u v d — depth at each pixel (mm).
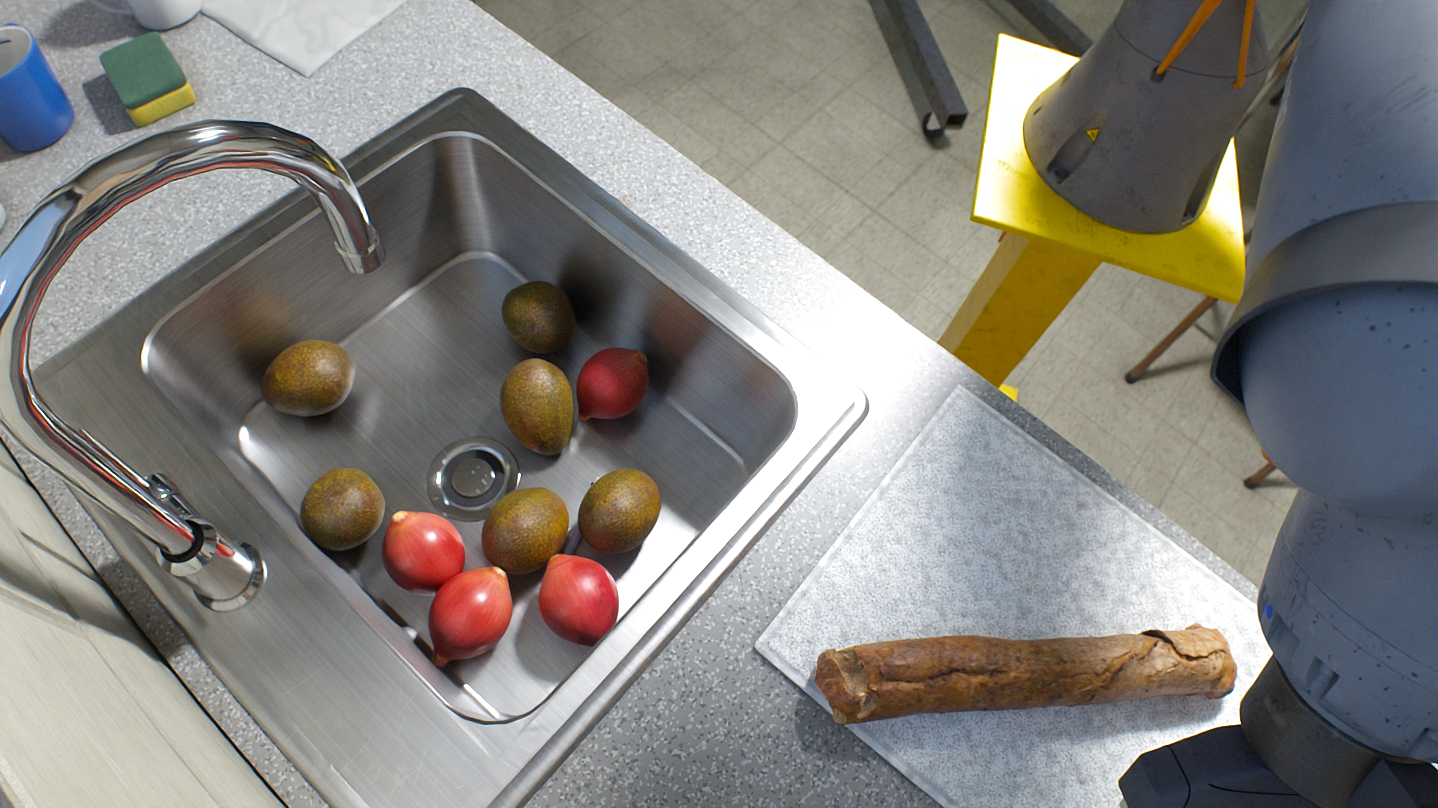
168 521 484
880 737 599
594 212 794
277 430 828
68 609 475
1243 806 282
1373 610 230
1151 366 1940
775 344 750
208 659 562
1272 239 236
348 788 538
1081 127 909
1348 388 203
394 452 834
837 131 2171
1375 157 202
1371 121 206
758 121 2151
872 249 1997
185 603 577
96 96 791
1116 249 924
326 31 867
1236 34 783
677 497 851
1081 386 1886
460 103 839
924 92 2288
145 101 761
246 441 818
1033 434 743
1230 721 635
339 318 862
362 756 549
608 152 835
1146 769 293
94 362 655
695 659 613
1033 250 1102
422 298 923
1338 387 206
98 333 666
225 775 480
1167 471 1808
